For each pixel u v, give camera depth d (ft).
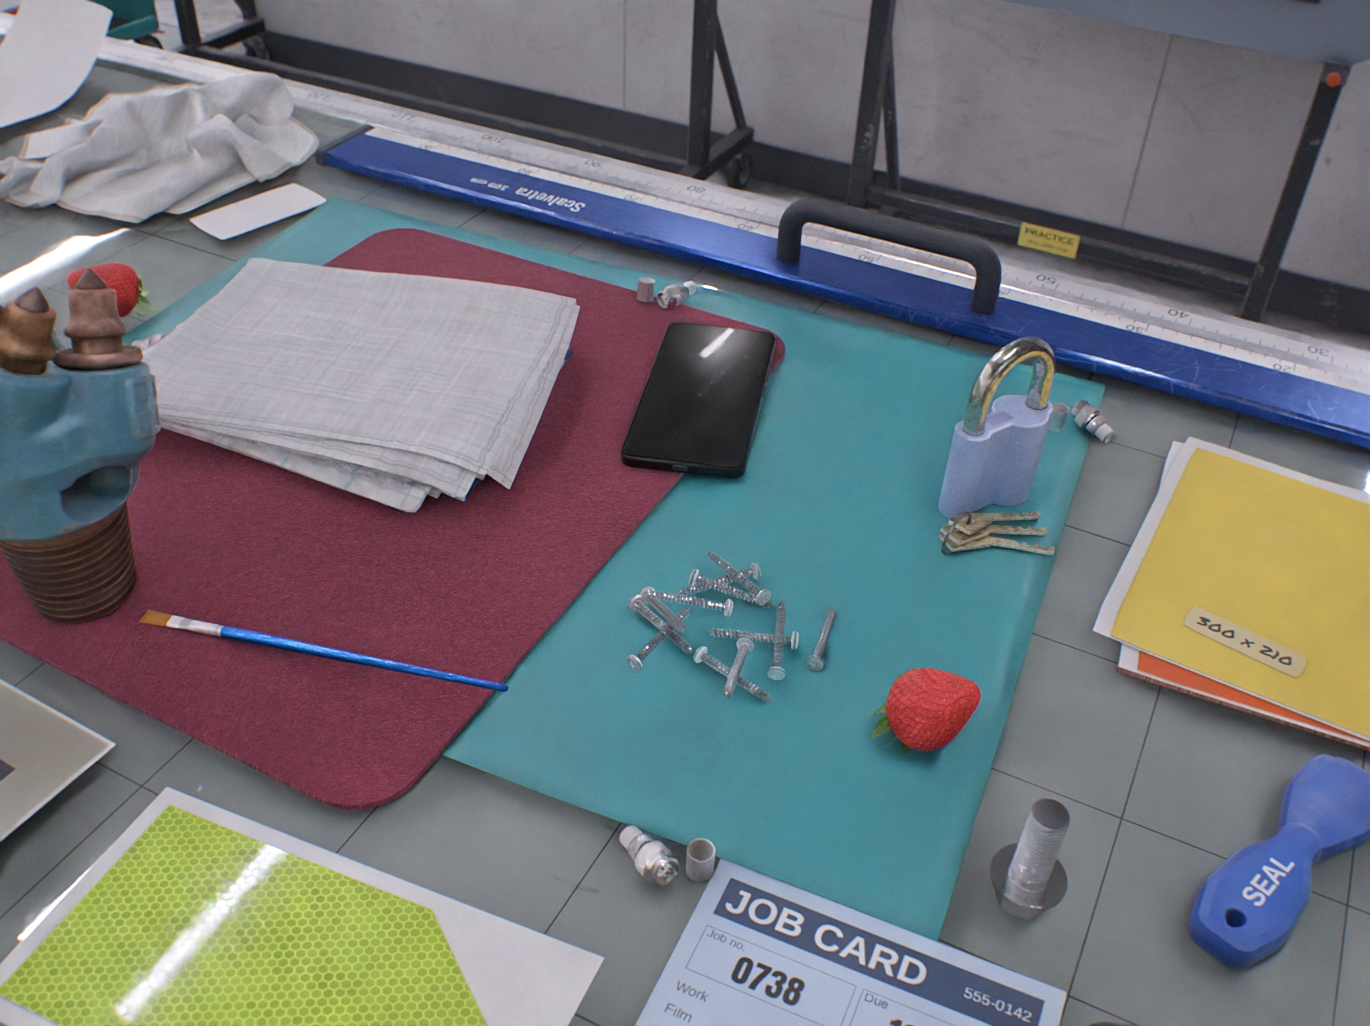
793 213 2.986
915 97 9.579
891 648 2.106
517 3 10.735
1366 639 2.136
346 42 11.817
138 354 1.887
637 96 10.697
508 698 1.987
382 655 2.031
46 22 3.961
